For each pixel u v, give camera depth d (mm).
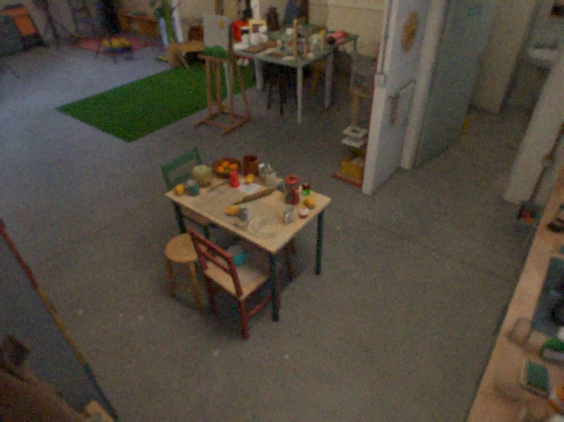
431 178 4152
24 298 1465
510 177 3662
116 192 4113
